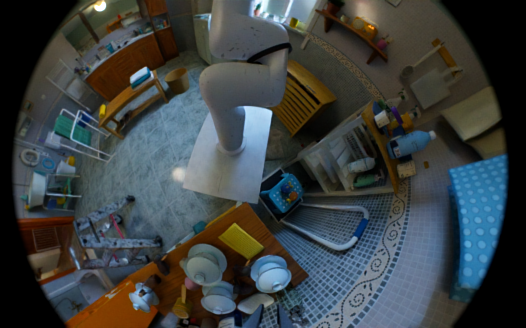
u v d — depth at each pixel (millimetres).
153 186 866
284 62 132
